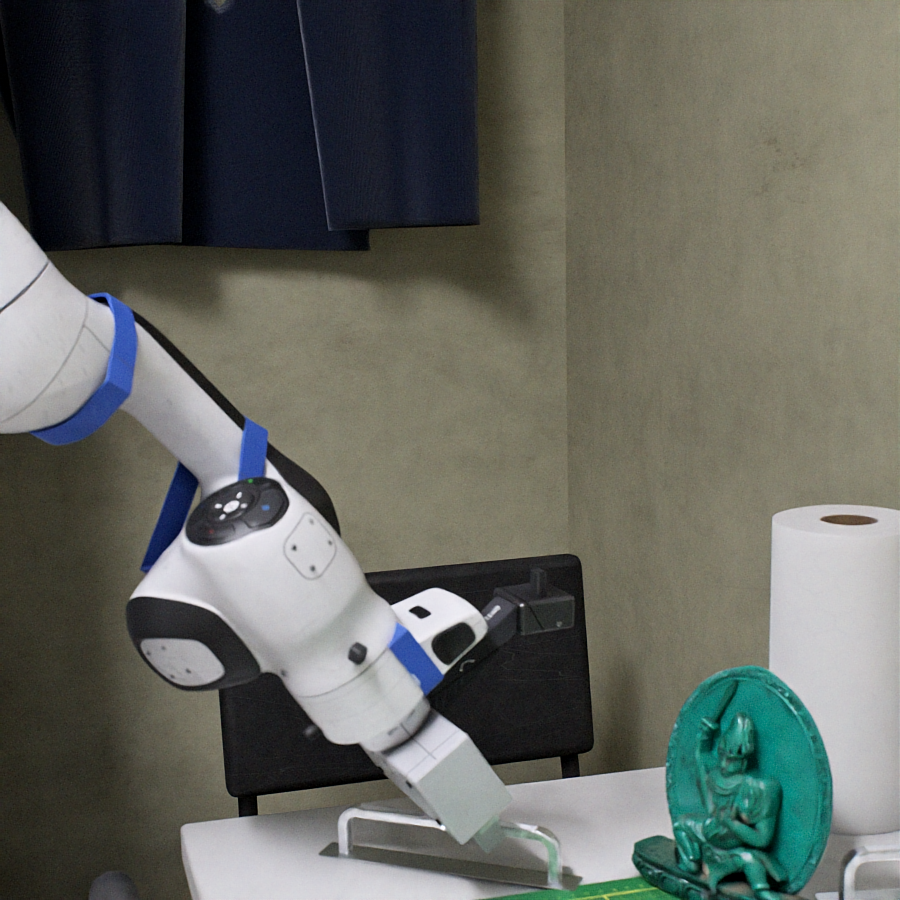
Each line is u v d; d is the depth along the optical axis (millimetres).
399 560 2020
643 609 1826
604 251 1865
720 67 1527
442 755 964
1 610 1913
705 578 1649
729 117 1515
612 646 1935
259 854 1111
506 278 1986
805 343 1400
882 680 1088
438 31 1788
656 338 1730
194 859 1106
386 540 2011
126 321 971
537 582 1032
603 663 1971
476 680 1651
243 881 1067
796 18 1374
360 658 940
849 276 1317
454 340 1984
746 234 1498
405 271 1954
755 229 1479
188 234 1840
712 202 1566
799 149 1385
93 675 1954
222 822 1172
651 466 1771
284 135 1846
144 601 992
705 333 1605
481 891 1040
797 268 1405
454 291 1973
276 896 1042
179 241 1762
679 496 1700
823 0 1326
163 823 2009
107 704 1964
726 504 1585
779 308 1444
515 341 2003
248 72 1827
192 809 2015
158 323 1895
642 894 1020
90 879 2000
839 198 1324
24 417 915
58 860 1986
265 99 1836
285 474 1055
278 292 1922
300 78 1841
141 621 991
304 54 1770
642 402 1783
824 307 1362
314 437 1965
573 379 2004
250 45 1822
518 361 2009
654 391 1747
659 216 1698
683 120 1619
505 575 1658
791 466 1443
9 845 1968
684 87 1611
